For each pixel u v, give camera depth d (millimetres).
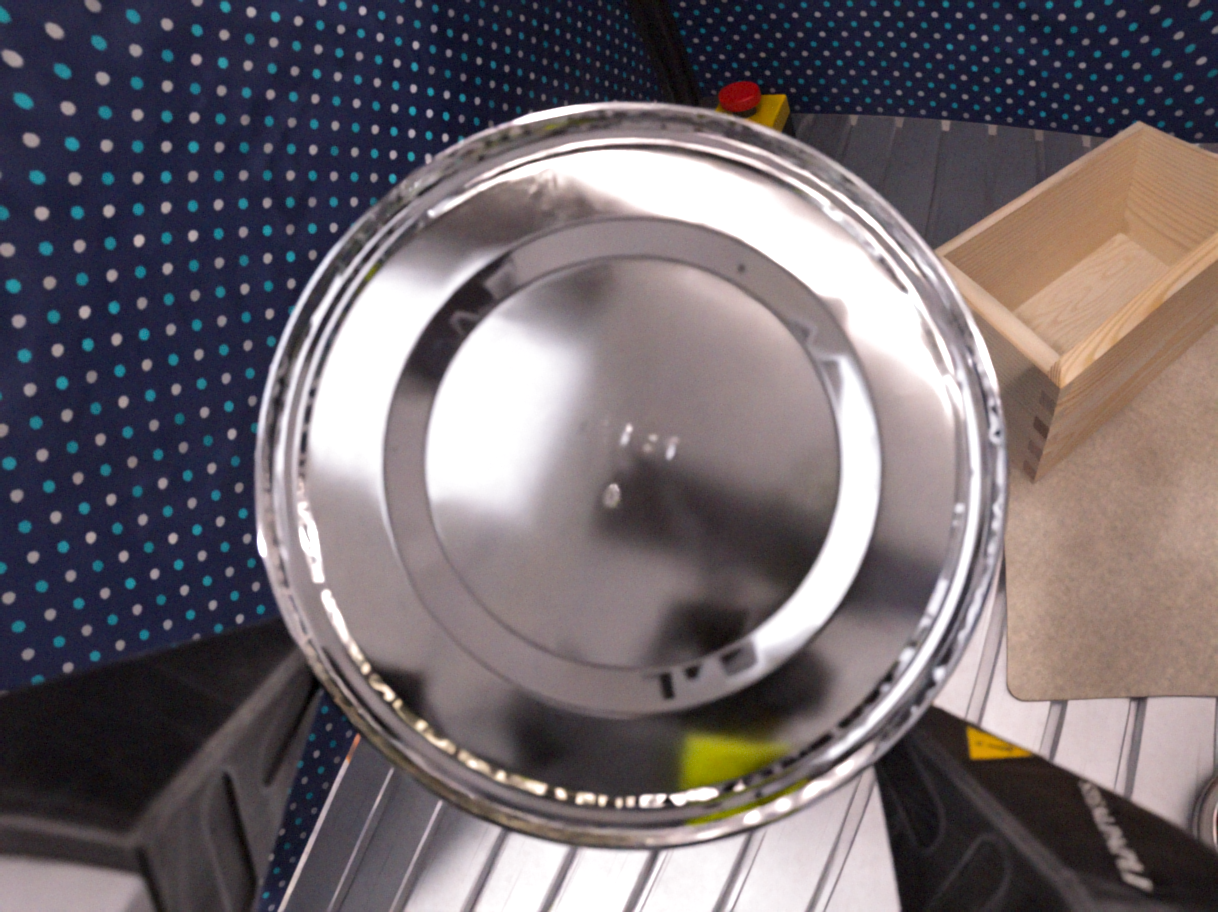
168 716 57
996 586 371
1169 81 442
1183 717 288
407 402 91
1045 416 334
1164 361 373
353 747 998
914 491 88
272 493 89
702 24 614
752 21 588
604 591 88
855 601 86
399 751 83
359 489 89
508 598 88
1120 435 379
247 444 364
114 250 271
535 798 84
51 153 234
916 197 551
